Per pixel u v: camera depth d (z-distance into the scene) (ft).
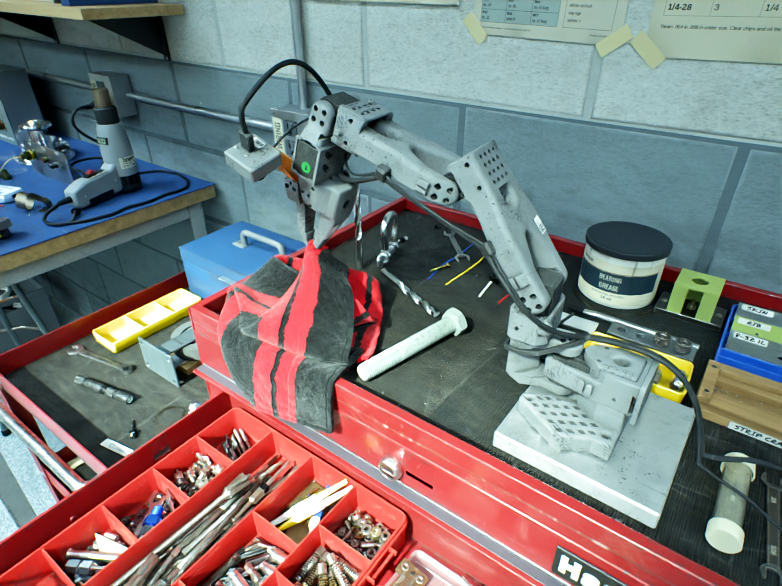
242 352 1.854
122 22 3.735
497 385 1.780
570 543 1.343
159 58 4.167
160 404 2.887
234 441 2.092
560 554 1.375
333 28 3.056
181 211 4.334
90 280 7.185
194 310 2.066
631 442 1.489
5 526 5.024
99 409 2.857
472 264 2.516
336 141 1.516
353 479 1.852
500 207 1.348
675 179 2.326
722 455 1.525
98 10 3.302
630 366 1.410
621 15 2.177
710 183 2.253
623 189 2.474
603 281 2.154
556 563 1.400
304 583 1.585
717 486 1.434
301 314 1.761
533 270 1.373
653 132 2.301
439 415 1.660
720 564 1.248
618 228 2.252
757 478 1.458
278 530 1.668
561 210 2.700
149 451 1.923
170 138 4.560
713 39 2.033
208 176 4.462
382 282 2.371
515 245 1.350
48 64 5.269
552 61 2.418
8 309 7.764
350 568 1.624
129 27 3.782
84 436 2.692
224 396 2.150
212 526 1.751
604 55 2.275
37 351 3.215
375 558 1.583
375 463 1.750
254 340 1.849
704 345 1.970
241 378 1.868
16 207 3.931
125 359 3.222
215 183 4.445
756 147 2.108
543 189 2.709
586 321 2.097
